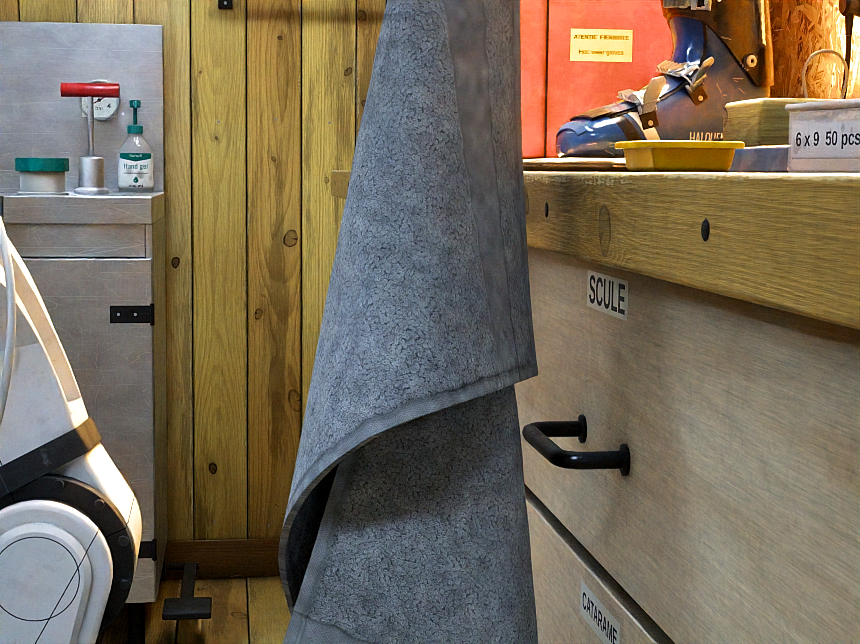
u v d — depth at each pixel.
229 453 3.159
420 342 0.709
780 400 0.567
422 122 0.733
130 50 3.008
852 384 0.501
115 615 1.121
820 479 0.529
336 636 0.756
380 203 0.728
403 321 0.711
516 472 0.776
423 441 0.750
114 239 2.587
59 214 2.550
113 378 2.595
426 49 0.738
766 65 1.889
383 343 0.710
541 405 1.002
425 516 0.750
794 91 2.215
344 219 0.751
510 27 0.781
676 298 0.698
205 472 3.157
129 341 2.592
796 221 0.463
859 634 0.496
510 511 0.769
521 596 0.772
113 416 2.602
